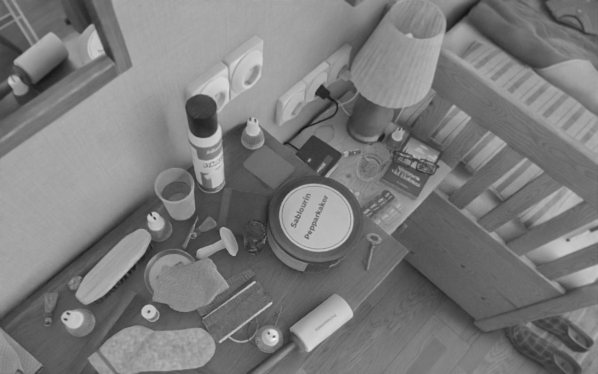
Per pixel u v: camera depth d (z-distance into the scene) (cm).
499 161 100.1
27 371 65.1
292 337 64.6
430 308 160.3
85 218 67.8
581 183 88.3
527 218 111.5
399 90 86.4
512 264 121.0
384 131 110.0
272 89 84.6
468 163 115.0
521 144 92.2
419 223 140.2
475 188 111.7
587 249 99.3
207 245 73.7
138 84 54.9
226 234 68.9
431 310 160.1
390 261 74.0
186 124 70.2
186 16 52.6
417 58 80.4
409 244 153.7
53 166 54.0
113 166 63.5
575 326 154.2
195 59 59.9
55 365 66.1
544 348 148.6
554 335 158.1
